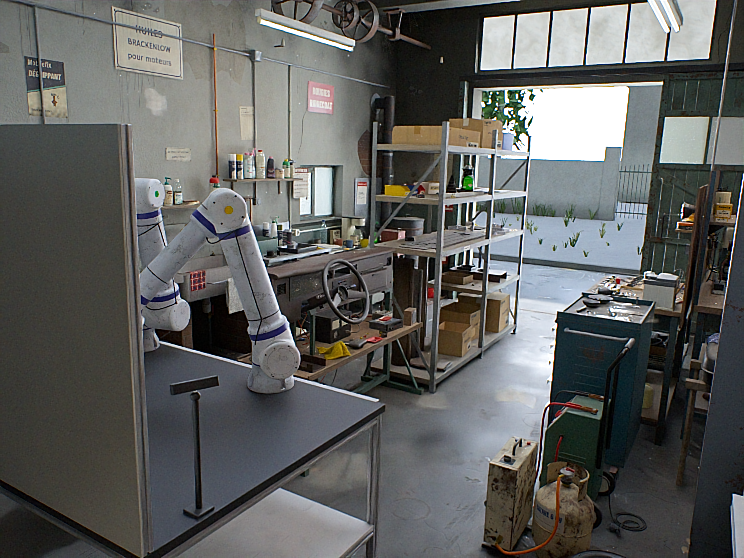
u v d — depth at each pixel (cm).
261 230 586.8
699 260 368.2
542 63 689.4
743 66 572.8
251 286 223.0
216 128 519.0
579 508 257.6
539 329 642.2
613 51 649.8
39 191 145.2
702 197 382.0
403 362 484.1
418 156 775.9
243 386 258.4
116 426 143.7
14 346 163.2
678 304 382.9
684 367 533.5
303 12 601.2
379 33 725.9
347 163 702.6
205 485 180.3
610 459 327.6
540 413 425.9
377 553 269.4
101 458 149.3
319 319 386.8
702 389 324.7
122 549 151.9
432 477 335.4
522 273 966.6
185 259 232.6
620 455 324.5
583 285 884.6
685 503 316.9
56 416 157.5
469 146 485.1
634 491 327.2
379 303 733.3
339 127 679.6
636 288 424.5
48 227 145.6
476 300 592.4
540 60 690.0
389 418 410.3
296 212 632.5
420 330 520.8
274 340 231.0
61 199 141.0
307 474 333.3
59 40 395.3
